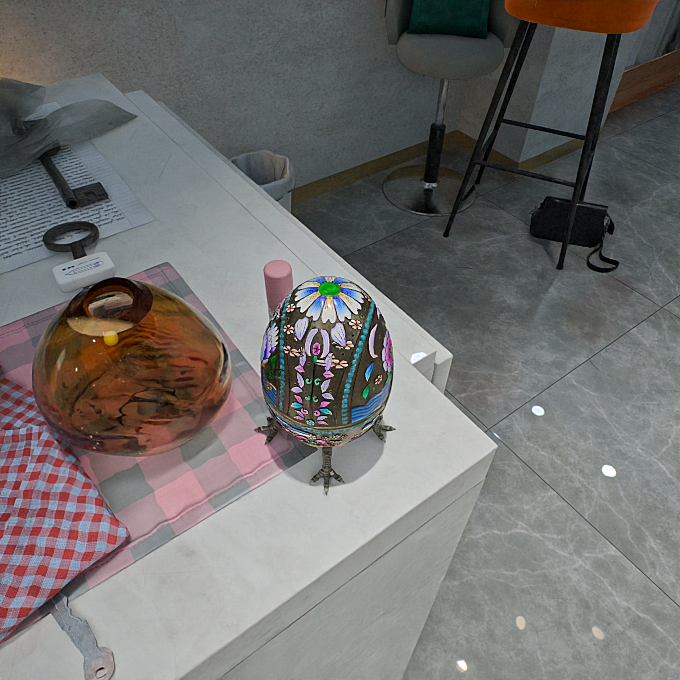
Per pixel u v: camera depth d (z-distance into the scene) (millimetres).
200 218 488
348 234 1985
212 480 309
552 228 1943
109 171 539
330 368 247
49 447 294
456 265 1870
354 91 1965
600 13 1351
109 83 687
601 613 1108
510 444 1380
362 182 2232
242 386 356
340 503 302
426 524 339
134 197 508
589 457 1357
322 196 2156
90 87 678
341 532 291
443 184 2170
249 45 1632
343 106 1976
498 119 1987
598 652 1059
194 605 265
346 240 1960
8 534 267
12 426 321
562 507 1265
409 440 331
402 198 2120
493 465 1338
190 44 1529
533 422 1427
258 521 294
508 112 2166
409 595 445
